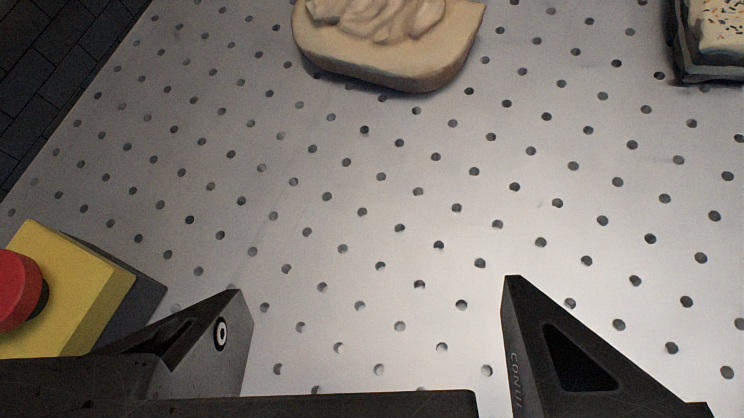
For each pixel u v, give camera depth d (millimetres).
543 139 291
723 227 257
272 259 292
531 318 116
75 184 336
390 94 320
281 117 328
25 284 225
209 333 110
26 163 1165
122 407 80
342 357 265
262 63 347
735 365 234
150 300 284
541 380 103
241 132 329
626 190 272
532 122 296
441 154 298
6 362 89
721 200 262
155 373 86
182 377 96
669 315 246
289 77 338
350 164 306
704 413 94
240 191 313
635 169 275
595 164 280
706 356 237
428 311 267
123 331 273
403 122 311
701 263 258
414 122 309
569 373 115
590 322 251
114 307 259
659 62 296
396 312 269
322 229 294
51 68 1122
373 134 311
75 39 1144
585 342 109
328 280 282
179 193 320
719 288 247
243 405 78
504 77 310
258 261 294
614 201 271
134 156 336
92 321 249
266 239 298
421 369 257
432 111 310
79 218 326
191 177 323
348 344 267
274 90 336
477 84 311
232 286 296
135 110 351
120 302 262
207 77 350
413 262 278
